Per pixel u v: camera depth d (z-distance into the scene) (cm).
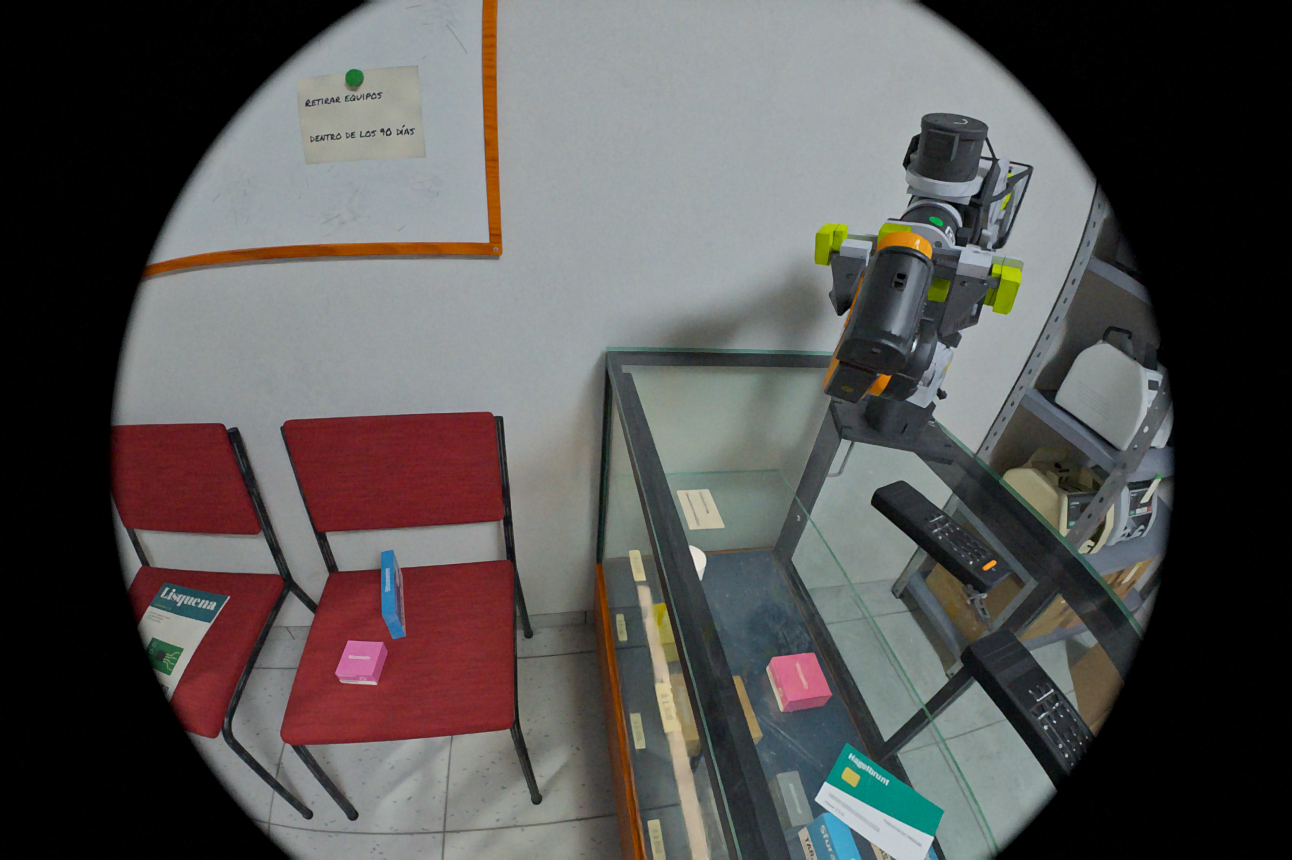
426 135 63.7
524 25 58.1
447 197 69.5
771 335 95.8
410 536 111.9
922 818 28.4
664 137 70.7
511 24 57.7
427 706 77.8
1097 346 95.7
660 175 74.2
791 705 63.1
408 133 63.0
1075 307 104.1
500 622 93.3
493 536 116.6
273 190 63.1
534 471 106.5
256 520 88.9
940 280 36.2
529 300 83.1
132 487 79.5
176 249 63.4
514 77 62.2
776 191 78.5
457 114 62.9
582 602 139.3
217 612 84.8
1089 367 98.2
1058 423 103.8
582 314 86.4
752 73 66.6
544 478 108.2
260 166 60.4
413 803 99.6
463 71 59.5
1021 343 108.2
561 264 80.3
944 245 34.3
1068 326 107.4
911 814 28.7
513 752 112.7
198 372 78.0
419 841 93.1
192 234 63.0
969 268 31.8
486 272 78.8
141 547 90.0
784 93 69.0
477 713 78.0
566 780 108.7
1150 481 121.7
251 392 82.9
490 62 59.1
